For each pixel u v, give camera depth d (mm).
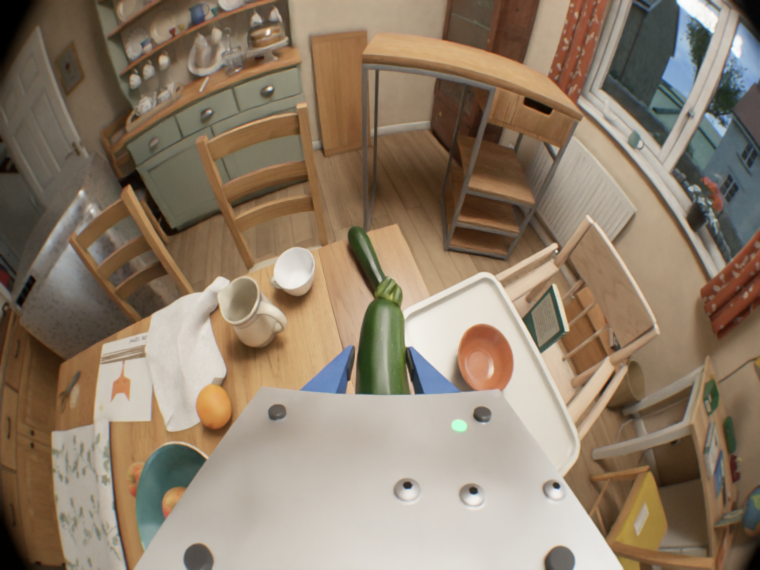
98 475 243
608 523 787
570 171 1265
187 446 299
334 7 1264
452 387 114
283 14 1150
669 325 806
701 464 304
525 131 922
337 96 1737
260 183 757
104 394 366
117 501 256
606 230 1116
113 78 736
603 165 1067
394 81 1896
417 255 1584
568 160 1256
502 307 552
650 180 786
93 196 543
